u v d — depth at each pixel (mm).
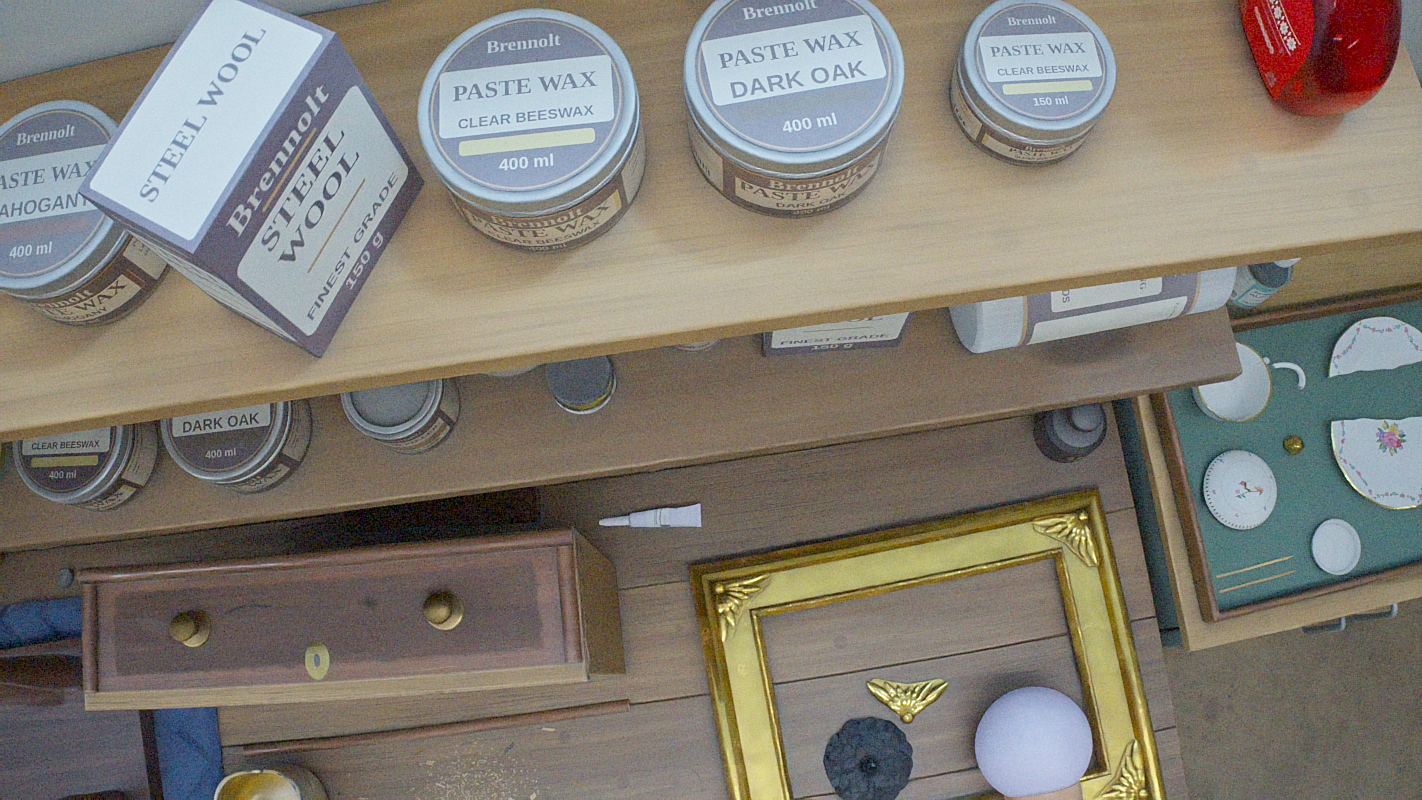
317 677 902
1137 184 560
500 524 1279
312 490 847
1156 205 557
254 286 454
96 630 913
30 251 492
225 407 553
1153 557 1280
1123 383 860
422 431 804
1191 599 1181
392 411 799
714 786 1195
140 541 1276
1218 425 1226
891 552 1245
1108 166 563
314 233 483
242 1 433
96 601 921
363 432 793
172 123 418
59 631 1240
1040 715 1099
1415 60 835
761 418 858
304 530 1279
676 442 853
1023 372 864
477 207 508
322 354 540
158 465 854
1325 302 1274
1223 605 1170
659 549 1268
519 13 520
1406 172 562
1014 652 1229
